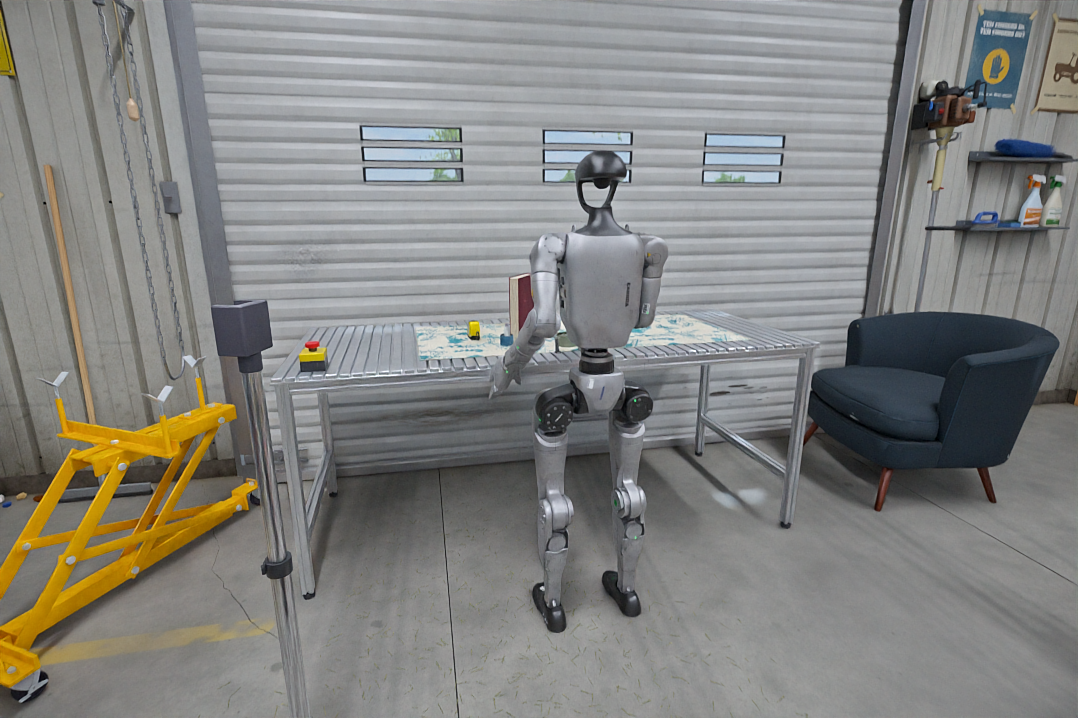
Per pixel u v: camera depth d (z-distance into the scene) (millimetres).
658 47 2389
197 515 2045
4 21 1979
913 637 1562
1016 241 3062
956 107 2531
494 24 2242
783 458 2686
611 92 2400
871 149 2696
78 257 2193
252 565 1894
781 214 2675
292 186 2238
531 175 2407
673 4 2365
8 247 2138
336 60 2164
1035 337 2118
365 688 1404
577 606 1691
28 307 2202
